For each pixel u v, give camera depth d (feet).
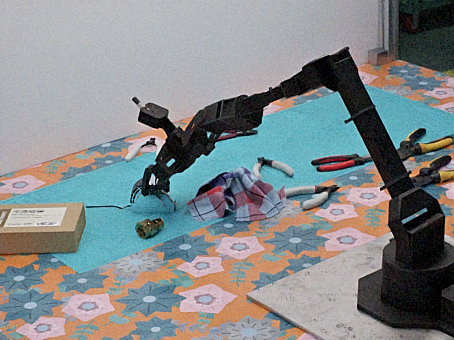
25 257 7.003
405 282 6.049
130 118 8.737
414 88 9.471
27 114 8.169
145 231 7.106
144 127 8.844
